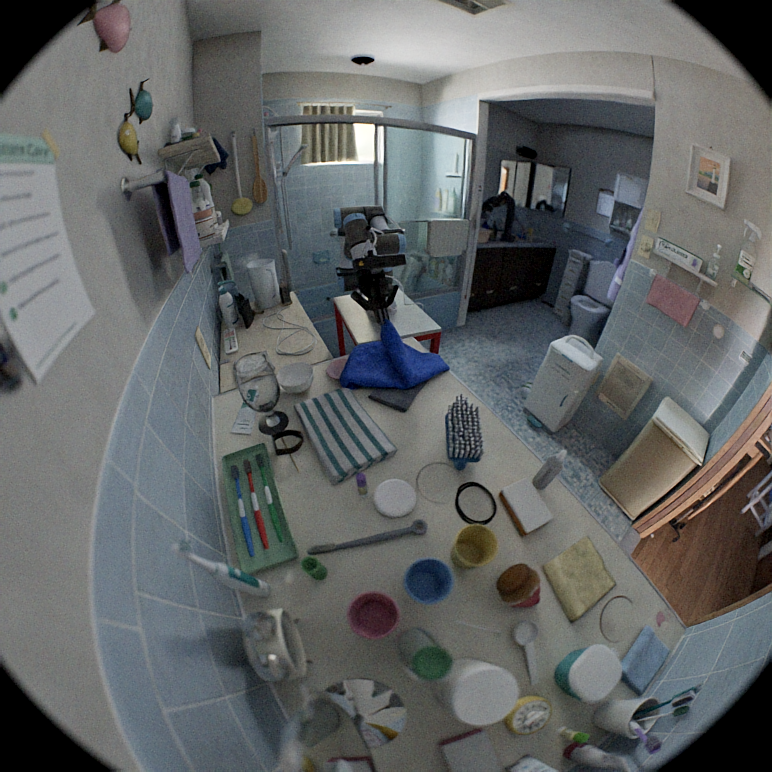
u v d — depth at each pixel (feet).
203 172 3.323
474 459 1.478
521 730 0.421
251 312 3.477
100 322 0.695
